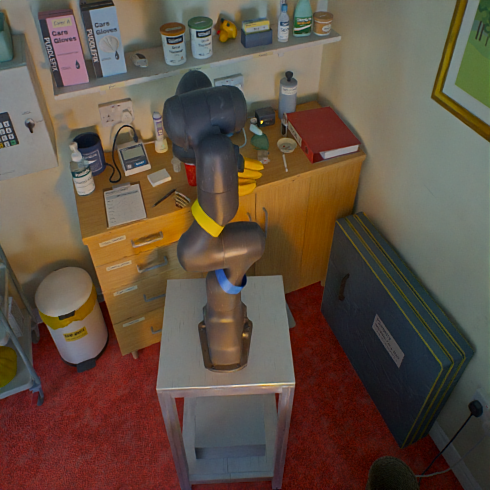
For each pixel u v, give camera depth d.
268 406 1.961
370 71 1.841
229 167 1.045
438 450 1.978
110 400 2.146
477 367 1.645
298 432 2.036
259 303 1.521
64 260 2.283
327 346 2.335
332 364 2.265
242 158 1.596
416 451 1.976
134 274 1.863
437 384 1.632
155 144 1.980
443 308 1.750
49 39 1.492
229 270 1.237
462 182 1.505
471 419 1.745
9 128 1.524
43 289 2.068
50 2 1.591
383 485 1.849
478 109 1.365
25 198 1.996
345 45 1.968
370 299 1.917
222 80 2.007
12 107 1.498
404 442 1.930
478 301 1.563
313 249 2.259
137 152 1.903
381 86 1.796
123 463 1.952
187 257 1.169
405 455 1.965
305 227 2.132
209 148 1.021
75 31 1.504
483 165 1.405
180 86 1.125
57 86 1.592
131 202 1.762
